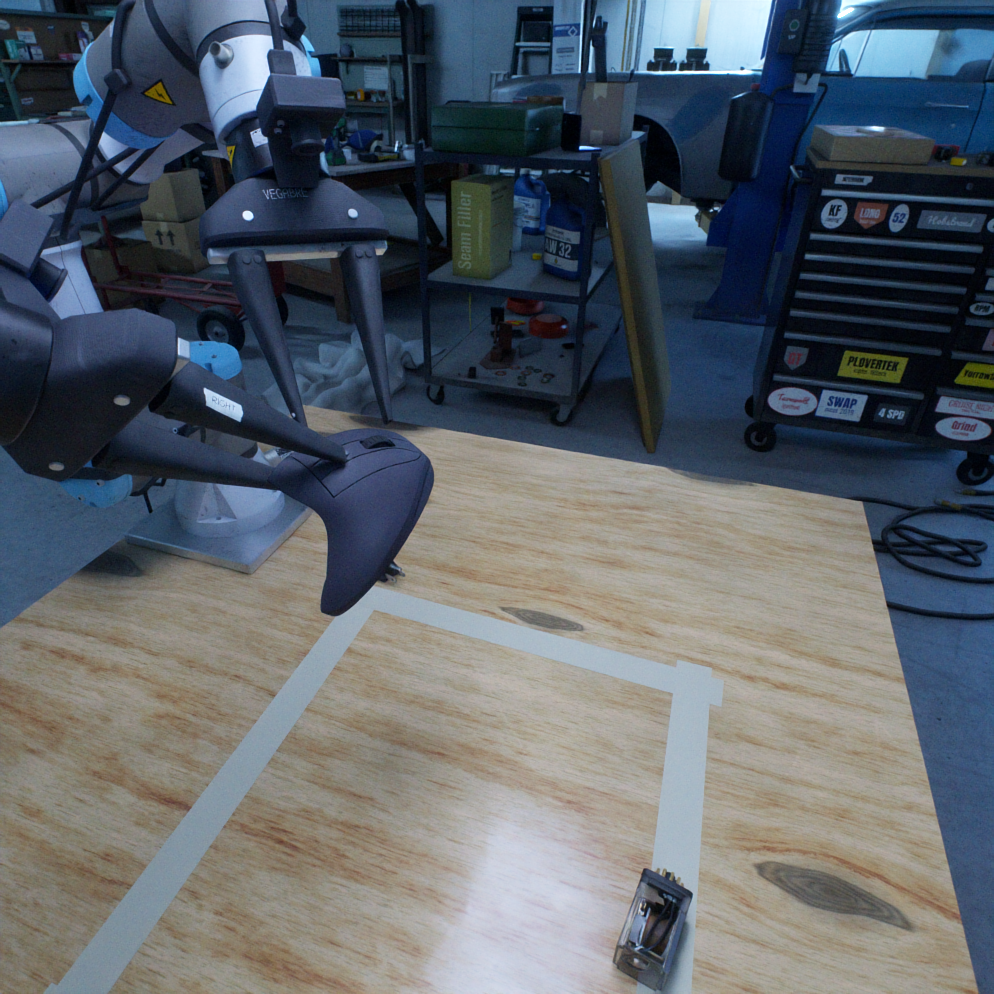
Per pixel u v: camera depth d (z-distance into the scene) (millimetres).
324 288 3856
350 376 2956
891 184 1977
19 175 521
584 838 505
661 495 909
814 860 493
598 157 2165
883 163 1960
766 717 601
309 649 662
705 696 620
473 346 3105
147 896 465
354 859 489
